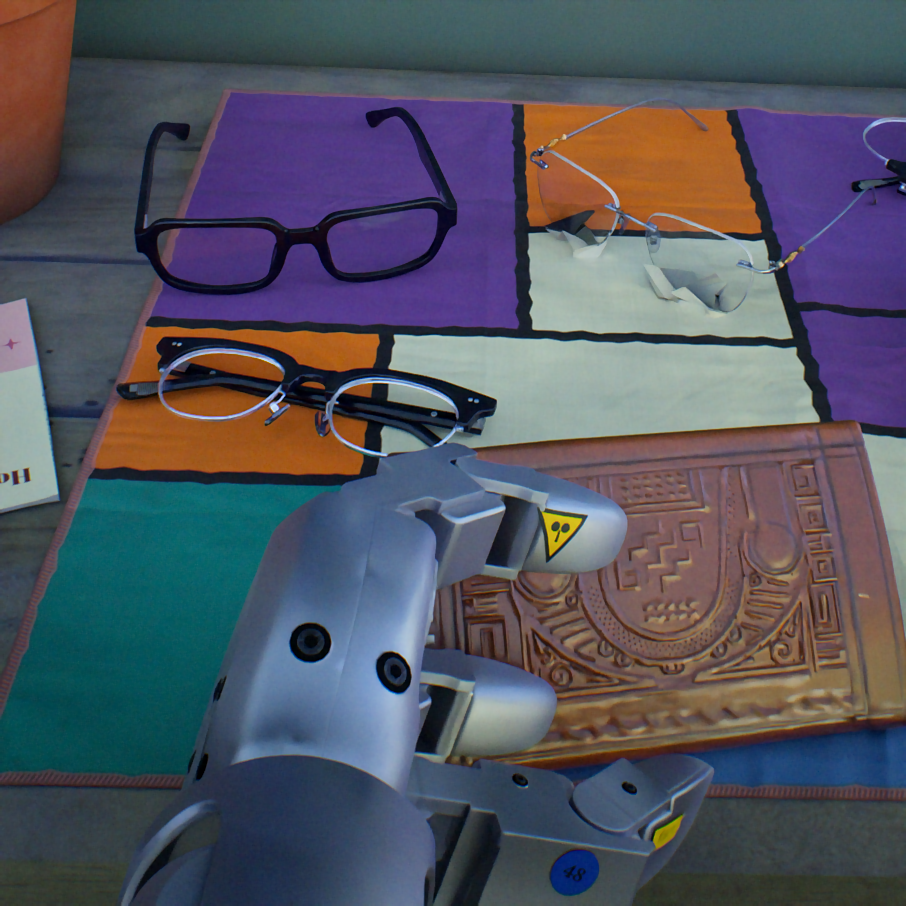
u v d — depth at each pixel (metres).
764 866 0.390
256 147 0.728
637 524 0.428
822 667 0.422
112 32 0.815
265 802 0.234
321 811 0.233
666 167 0.730
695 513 0.432
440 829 0.395
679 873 0.387
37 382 0.551
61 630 0.448
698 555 0.427
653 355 0.589
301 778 0.241
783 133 0.770
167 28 0.814
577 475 0.431
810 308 0.620
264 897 0.212
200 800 0.240
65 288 0.613
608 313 0.614
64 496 0.502
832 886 0.386
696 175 0.724
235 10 0.809
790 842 0.397
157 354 0.574
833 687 0.421
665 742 0.410
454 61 0.826
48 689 0.428
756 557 0.430
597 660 0.412
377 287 0.623
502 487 0.364
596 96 0.801
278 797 0.235
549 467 0.431
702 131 0.767
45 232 0.651
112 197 0.681
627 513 0.429
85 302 0.605
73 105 0.761
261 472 0.516
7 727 0.416
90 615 0.454
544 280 0.634
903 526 0.506
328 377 0.537
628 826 0.289
